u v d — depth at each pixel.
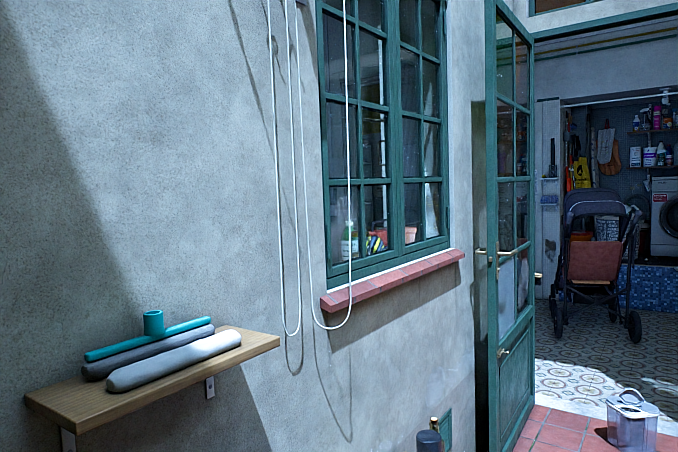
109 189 0.731
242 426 0.973
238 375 0.961
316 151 1.161
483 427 2.293
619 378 3.016
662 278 4.403
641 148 5.022
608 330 3.957
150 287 0.793
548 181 4.926
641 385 2.905
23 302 0.636
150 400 0.631
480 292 2.217
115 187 0.739
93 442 0.718
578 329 4.012
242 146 0.958
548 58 4.785
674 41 4.203
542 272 5.045
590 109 5.521
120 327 0.750
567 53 4.685
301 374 1.129
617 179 5.429
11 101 0.620
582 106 5.272
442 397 1.857
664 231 4.705
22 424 0.638
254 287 0.994
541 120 4.896
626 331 3.915
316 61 1.154
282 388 1.073
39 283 0.652
